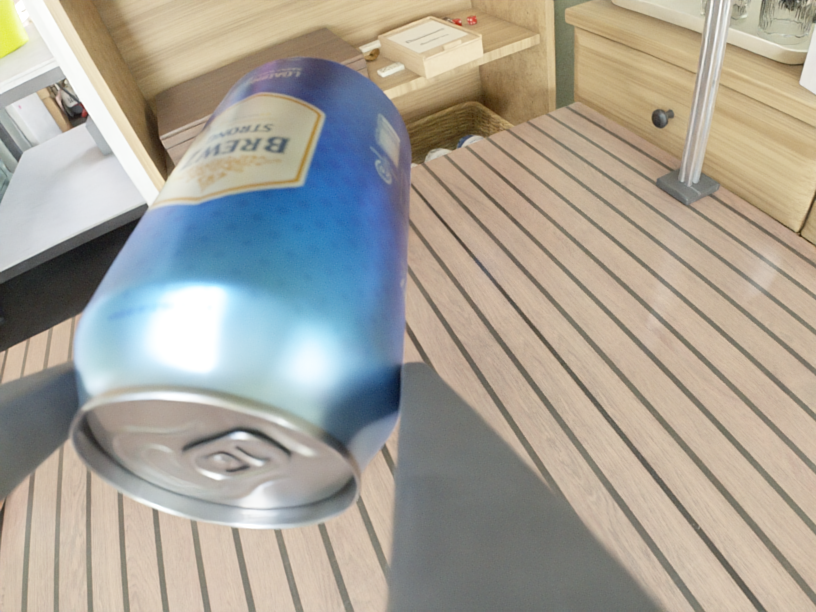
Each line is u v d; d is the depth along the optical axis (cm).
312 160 10.6
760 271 54.2
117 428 8.4
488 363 53.5
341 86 13.4
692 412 45.1
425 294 62.2
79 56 63.2
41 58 154.5
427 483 5.7
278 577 42.5
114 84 72.3
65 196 214.8
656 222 62.7
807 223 63.4
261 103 12.0
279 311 7.8
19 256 187.5
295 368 7.8
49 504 51.8
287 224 9.0
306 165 10.4
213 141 11.1
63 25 60.1
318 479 9.6
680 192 63.8
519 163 77.1
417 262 66.4
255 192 9.3
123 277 8.0
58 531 49.3
